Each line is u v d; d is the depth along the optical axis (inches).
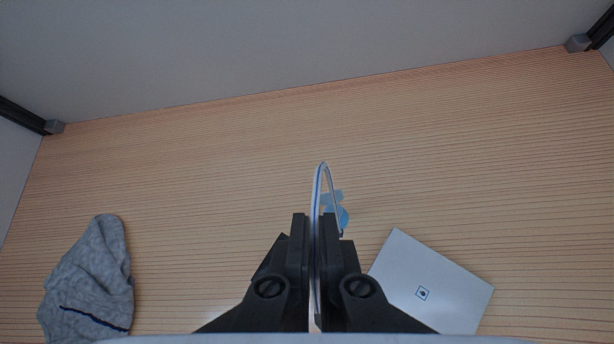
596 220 18.40
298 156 23.48
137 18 18.87
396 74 25.46
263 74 24.63
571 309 16.68
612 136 20.45
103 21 18.87
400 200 20.77
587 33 23.04
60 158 27.10
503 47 23.97
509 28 22.15
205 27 19.90
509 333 16.64
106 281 19.92
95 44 20.46
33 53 20.74
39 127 27.25
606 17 21.40
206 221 22.29
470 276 16.58
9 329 21.02
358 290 3.16
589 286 17.01
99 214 23.95
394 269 17.32
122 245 21.19
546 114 21.86
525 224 18.91
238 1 18.34
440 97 23.83
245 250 20.90
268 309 2.84
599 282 17.02
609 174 19.43
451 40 22.80
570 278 17.31
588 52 23.56
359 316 2.74
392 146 22.63
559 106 21.98
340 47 22.54
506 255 18.32
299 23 20.22
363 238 20.04
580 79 22.66
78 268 19.84
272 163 23.56
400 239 17.98
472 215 19.62
